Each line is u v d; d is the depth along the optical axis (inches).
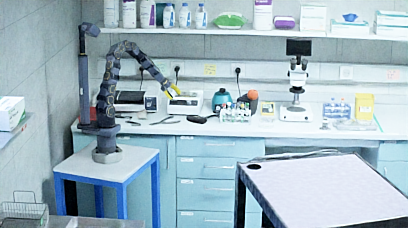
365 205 97.38
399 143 146.99
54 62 144.70
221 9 164.48
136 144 151.24
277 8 163.44
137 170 136.30
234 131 147.92
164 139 150.42
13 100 95.08
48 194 142.02
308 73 154.08
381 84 167.26
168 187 153.86
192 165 151.83
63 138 154.11
